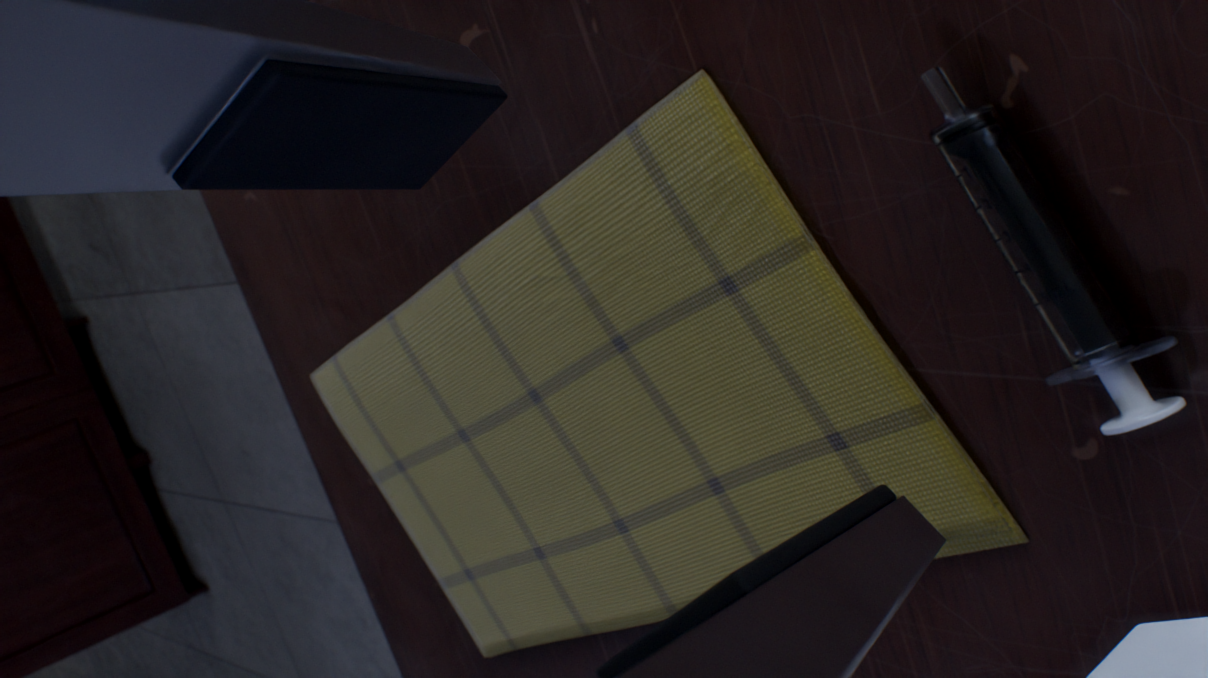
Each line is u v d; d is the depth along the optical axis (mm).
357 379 524
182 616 3815
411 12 407
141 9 93
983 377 309
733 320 357
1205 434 274
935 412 323
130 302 3113
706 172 340
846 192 315
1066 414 297
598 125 368
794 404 353
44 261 3420
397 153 128
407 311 477
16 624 3227
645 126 351
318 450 582
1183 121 251
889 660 372
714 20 323
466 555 517
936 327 313
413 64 120
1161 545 293
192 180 111
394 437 520
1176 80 249
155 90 100
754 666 80
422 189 442
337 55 111
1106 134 263
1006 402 307
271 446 2872
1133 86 255
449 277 449
